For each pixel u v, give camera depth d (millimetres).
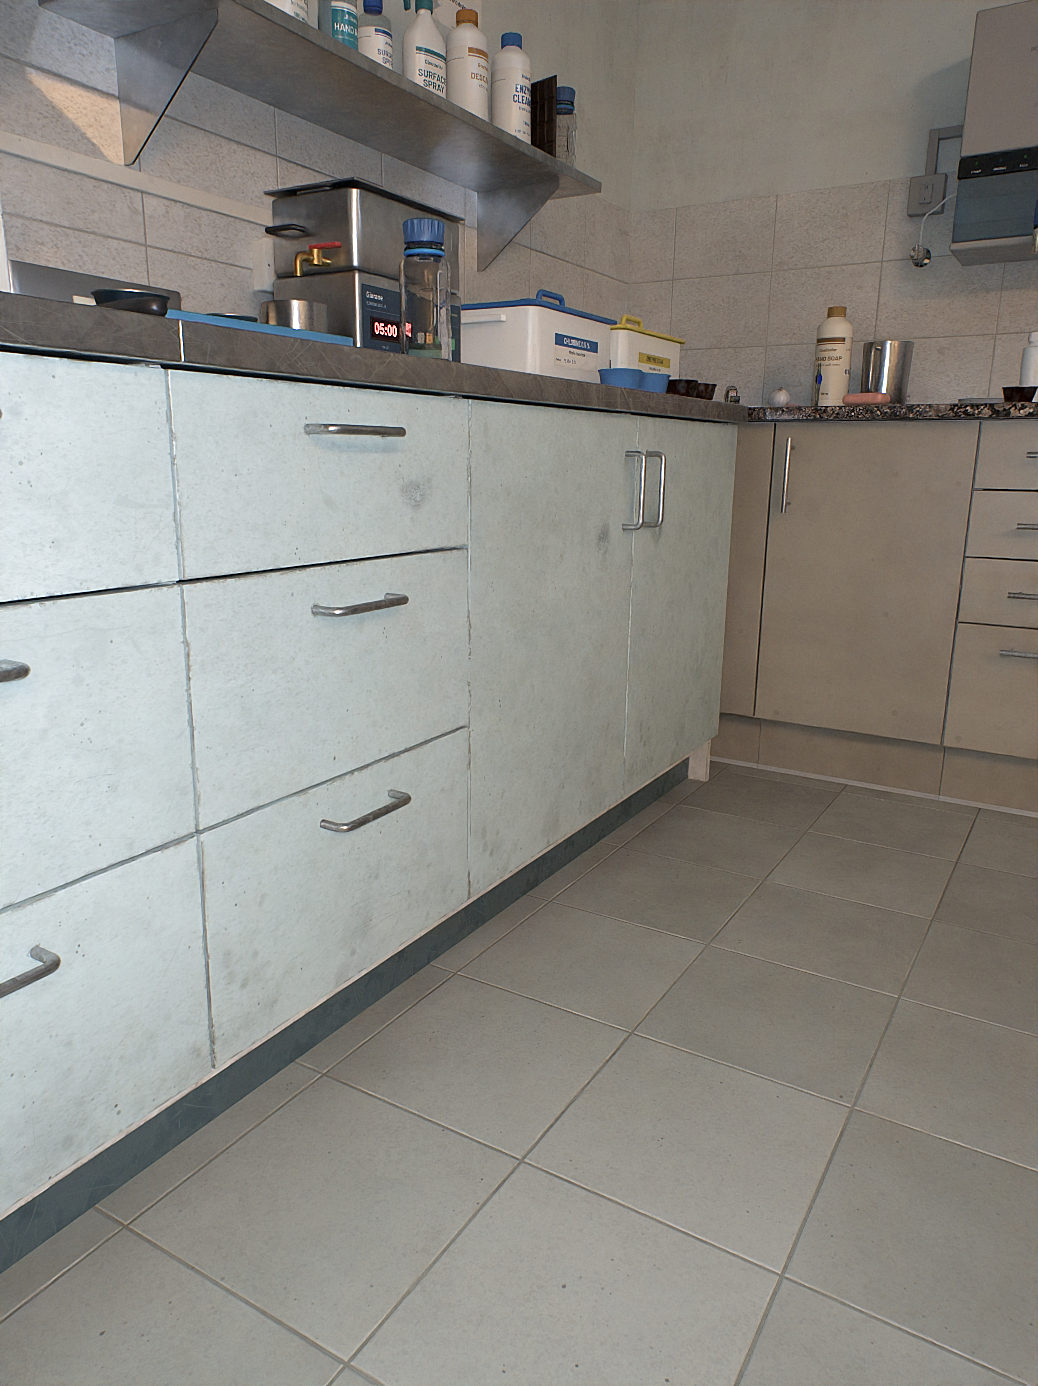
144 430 894
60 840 876
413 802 1334
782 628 2375
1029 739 2140
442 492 1298
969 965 1568
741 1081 1268
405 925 1357
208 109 1632
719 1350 890
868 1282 965
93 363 843
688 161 2856
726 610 2439
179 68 1421
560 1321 916
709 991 1479
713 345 2914
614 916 1715
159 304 878
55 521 831
